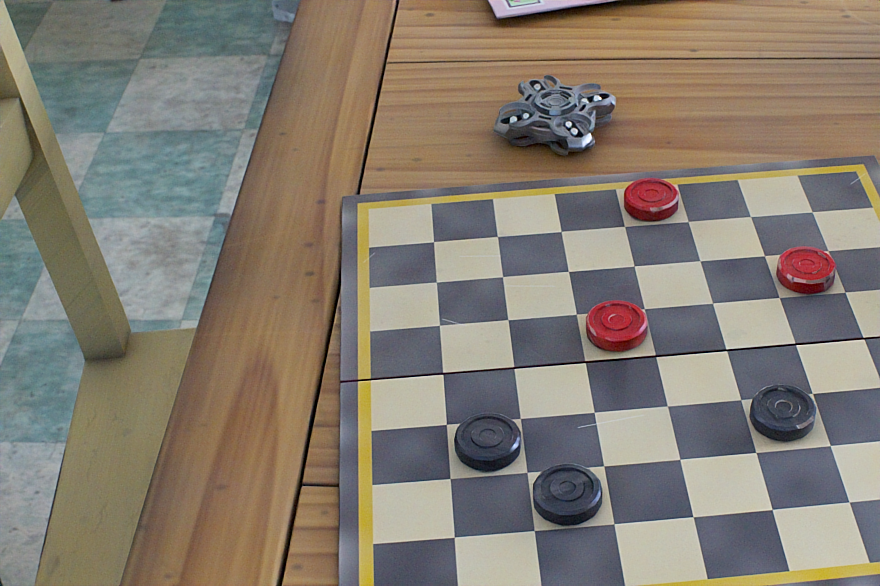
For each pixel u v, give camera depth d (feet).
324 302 2.393
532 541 1.949
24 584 5.133
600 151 2.675
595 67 2.907
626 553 1.921
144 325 6.216
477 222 2.510
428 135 2.756
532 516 1.984
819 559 1.885
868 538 1.905
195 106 7.576
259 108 7.511
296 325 2.353
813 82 2.813
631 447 2.071
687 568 1.893
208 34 8.175
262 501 2.059
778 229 2.437
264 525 2.023
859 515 1.938
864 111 2.722
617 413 2.126
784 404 2.077
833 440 2.050
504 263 2.417
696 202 2.511
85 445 3.539
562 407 2.144
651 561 1.907
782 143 2.656
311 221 2.569
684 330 2.256
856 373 2.153
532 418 2.131
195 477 2.104
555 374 2.201
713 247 2.411
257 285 2.440
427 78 2.918
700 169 2.587
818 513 1.947
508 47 2.992
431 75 2.926
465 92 2.866
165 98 7.664
